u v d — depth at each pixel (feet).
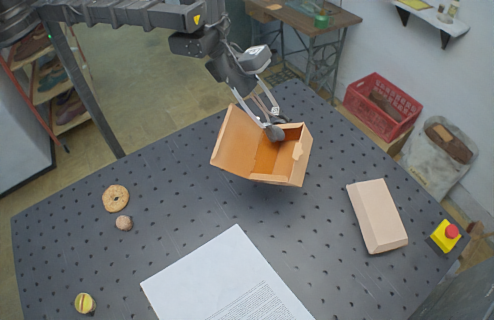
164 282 1.988
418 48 4.212
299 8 4.748
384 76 5.250
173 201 2.457
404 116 5.138
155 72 7.924
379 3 4.430
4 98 3.979
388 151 4.936
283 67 7.740
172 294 1.928
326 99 6.345
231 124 1.868
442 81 4.083
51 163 5.569
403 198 2.379
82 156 5.939
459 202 4.689
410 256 2.020
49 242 2.166
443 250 1.907
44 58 6.073
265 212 2.367
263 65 1.509
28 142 4.676
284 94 3.346
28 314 1.710
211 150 2.821
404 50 4.504
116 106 7.014
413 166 4.345
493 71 3.123
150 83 7.577
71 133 6.450
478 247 4.151
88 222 2.315
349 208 2.352
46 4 1.487
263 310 1.845
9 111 4.067
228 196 2.478
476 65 3.354
